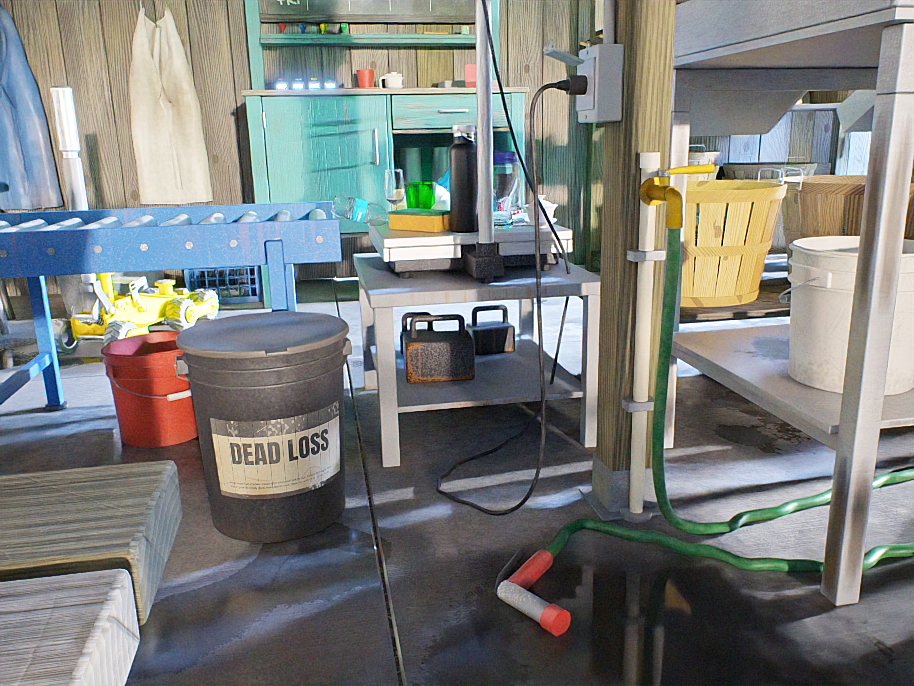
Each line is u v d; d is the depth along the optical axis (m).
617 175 1.344
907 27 0.974
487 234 1.687
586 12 3.889
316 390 1.377
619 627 1.145
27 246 1.554
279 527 1.407
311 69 3.709
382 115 3.313
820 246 1.419
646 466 1.483
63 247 1.567
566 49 3.915
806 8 1.111
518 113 3.419
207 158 3.659
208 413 1.364
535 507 1.528
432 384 1.877
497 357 2.096
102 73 3.544
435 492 1.603
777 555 1.335
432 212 1.799
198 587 1.278
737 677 1.034
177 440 1.888
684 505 1.523
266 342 1.354
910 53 0.983
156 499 0.348
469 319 3.132
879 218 1.038
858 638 1.112
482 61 1.595
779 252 3.903
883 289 1.062
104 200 3.679
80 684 0.230
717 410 2.040
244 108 3.696
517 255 1.822
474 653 1.095
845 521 1.151
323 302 3.528
